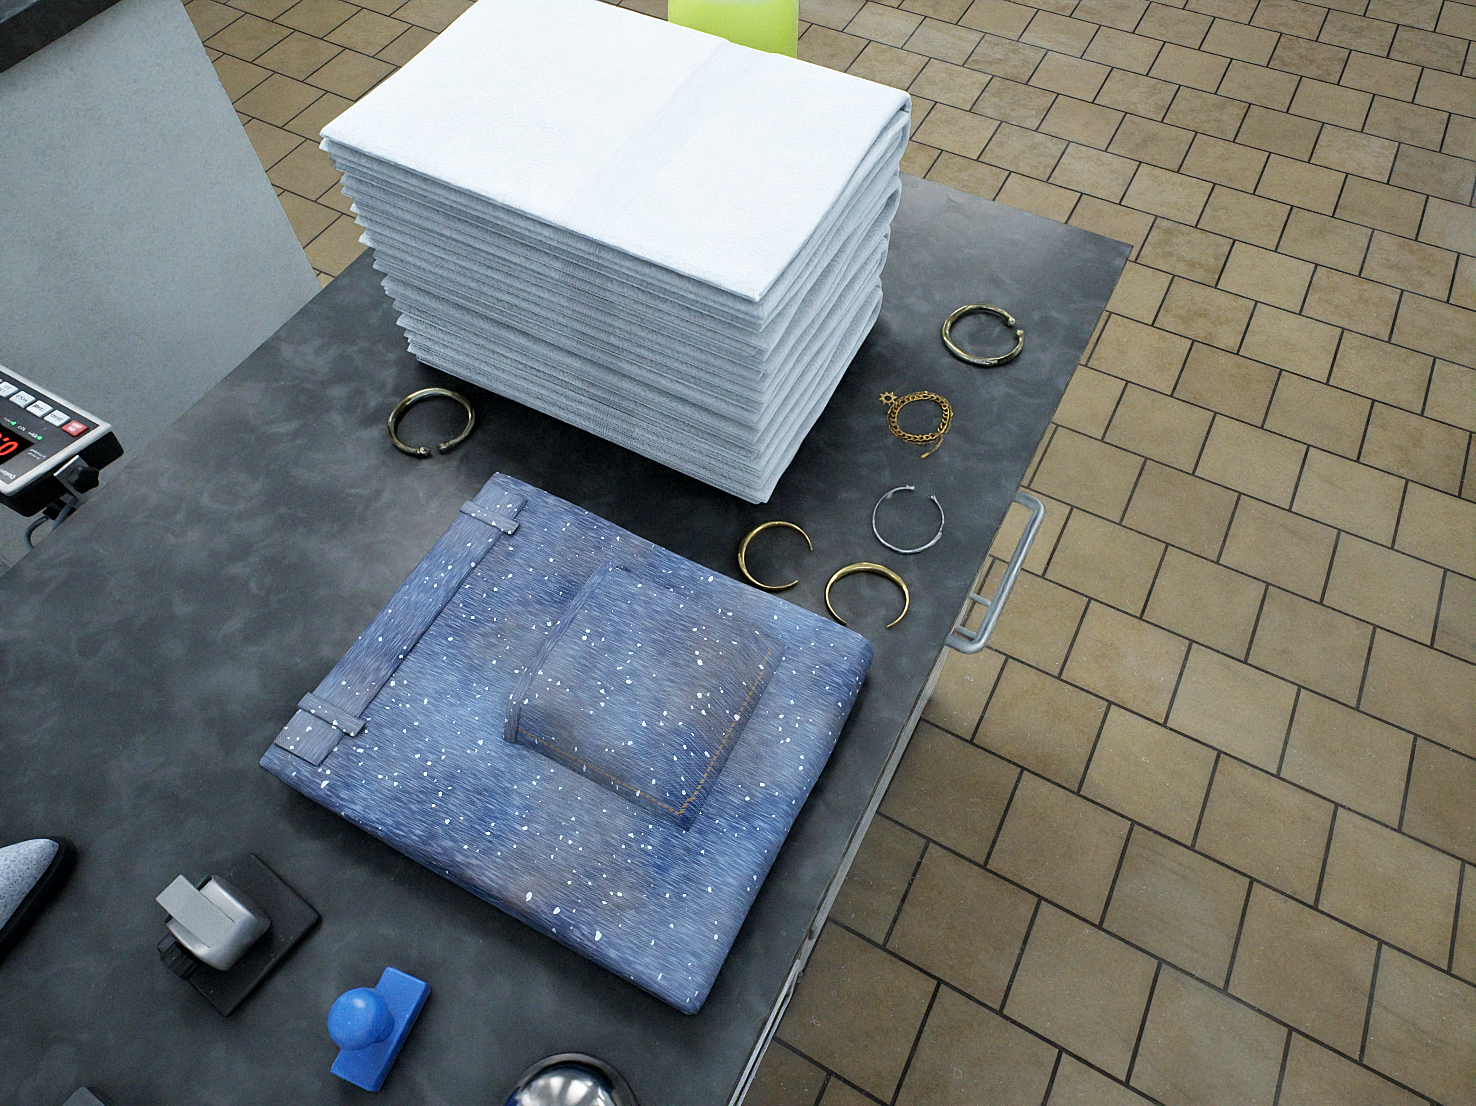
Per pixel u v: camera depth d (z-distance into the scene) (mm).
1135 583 1977
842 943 1609
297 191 2660
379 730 636
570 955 601
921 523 773
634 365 712
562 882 583
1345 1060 1517
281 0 3175
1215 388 2258
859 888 1656
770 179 644
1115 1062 1515
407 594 689
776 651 662
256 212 1593
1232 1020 1546
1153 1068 1510
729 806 608
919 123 2811
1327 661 1881
